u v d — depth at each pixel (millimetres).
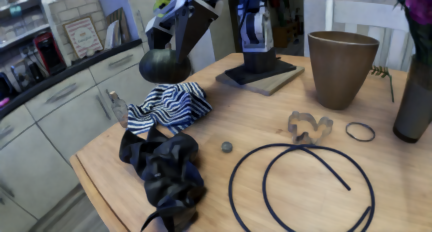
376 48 224
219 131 353
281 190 220
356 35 298
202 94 484
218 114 406
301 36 4572
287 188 220
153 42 250
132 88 1337
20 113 678
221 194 234
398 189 163
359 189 187
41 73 1050
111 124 1240
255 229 183
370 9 439
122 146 291
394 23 406
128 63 1253
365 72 255
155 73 203
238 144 312
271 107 392
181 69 212
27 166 735
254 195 223
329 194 196
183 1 166
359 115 308
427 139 204
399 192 160
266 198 210
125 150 257
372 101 336
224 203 221
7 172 621
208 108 424
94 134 1132
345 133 278
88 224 917
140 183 271
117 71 1192
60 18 1054
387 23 424
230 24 1733
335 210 176
